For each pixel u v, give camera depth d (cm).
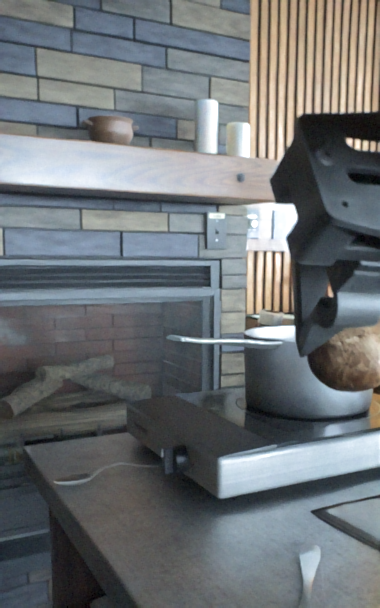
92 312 221.1
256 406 83.0
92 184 158.9
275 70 244.5
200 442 70.2
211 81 189.1
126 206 183.0
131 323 228.9
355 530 60.5
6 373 210.0
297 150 19.8
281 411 80.0
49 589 180.5
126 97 177.6
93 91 172.7
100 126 161.9
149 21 176.8
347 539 59.3
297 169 19.8
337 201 18.7
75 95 170.6
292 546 57.7
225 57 190.4
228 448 67.8
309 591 46.9
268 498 69.2
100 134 162.6
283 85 247.4
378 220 19.0
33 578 176.9
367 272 21.7
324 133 19.9
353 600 48.7
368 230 18.8
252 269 254.0
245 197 180.9
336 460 72.8
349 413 80.2
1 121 162.8
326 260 20.5
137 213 184.2
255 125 244.3
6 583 173.4
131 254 185.0
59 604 90.2
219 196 176.9
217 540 58.8
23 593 177.1
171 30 180.1
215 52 187.7
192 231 193.8
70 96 170.0
